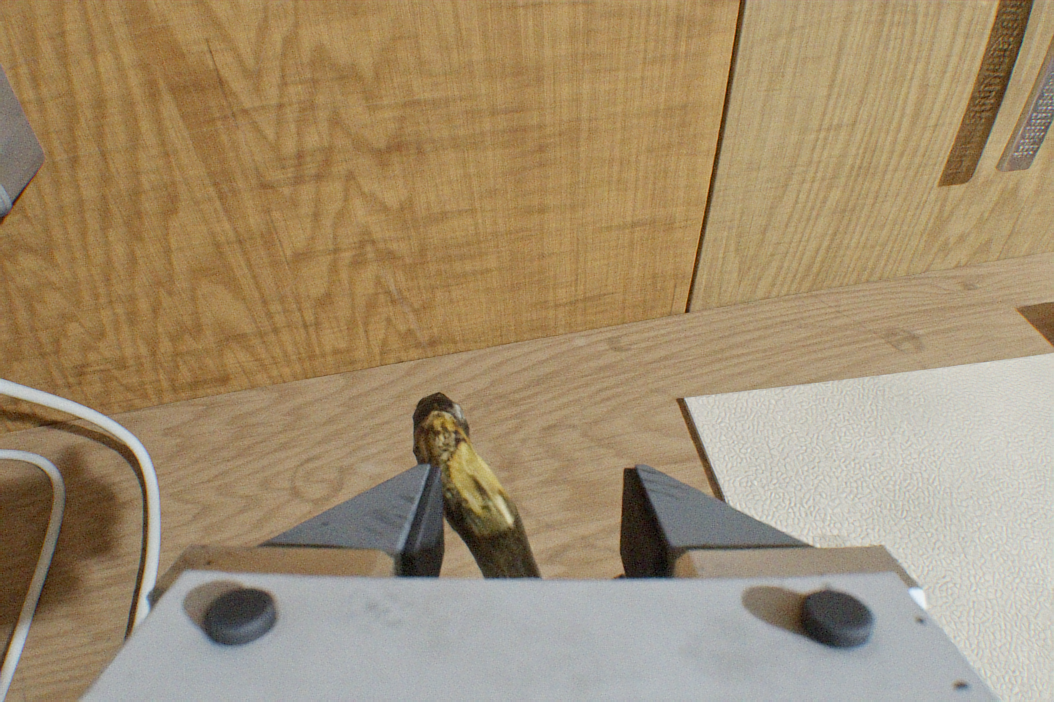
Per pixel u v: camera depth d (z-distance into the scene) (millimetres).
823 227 423
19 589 313
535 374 416
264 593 51
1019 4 322
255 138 304
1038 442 343
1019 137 358
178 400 417
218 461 376
